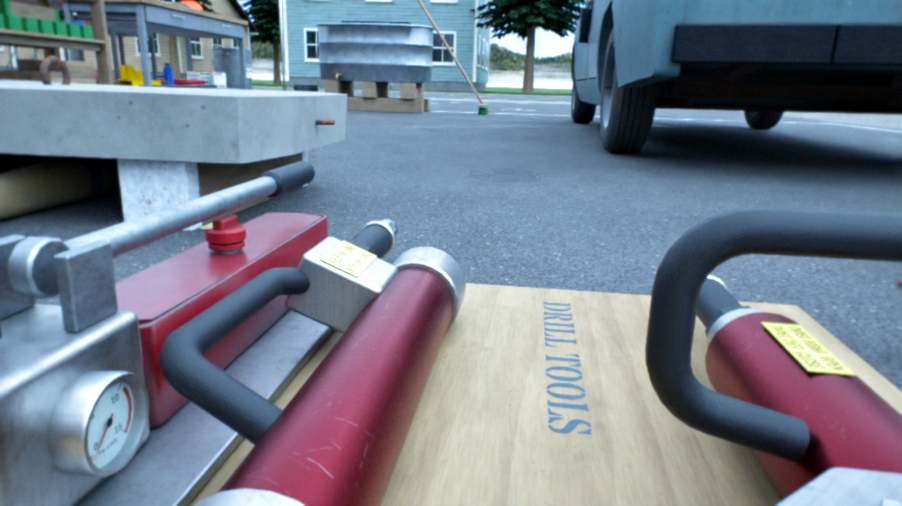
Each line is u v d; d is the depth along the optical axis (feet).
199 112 3.659
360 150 8.994
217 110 3.644
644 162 8.513
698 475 1.497
